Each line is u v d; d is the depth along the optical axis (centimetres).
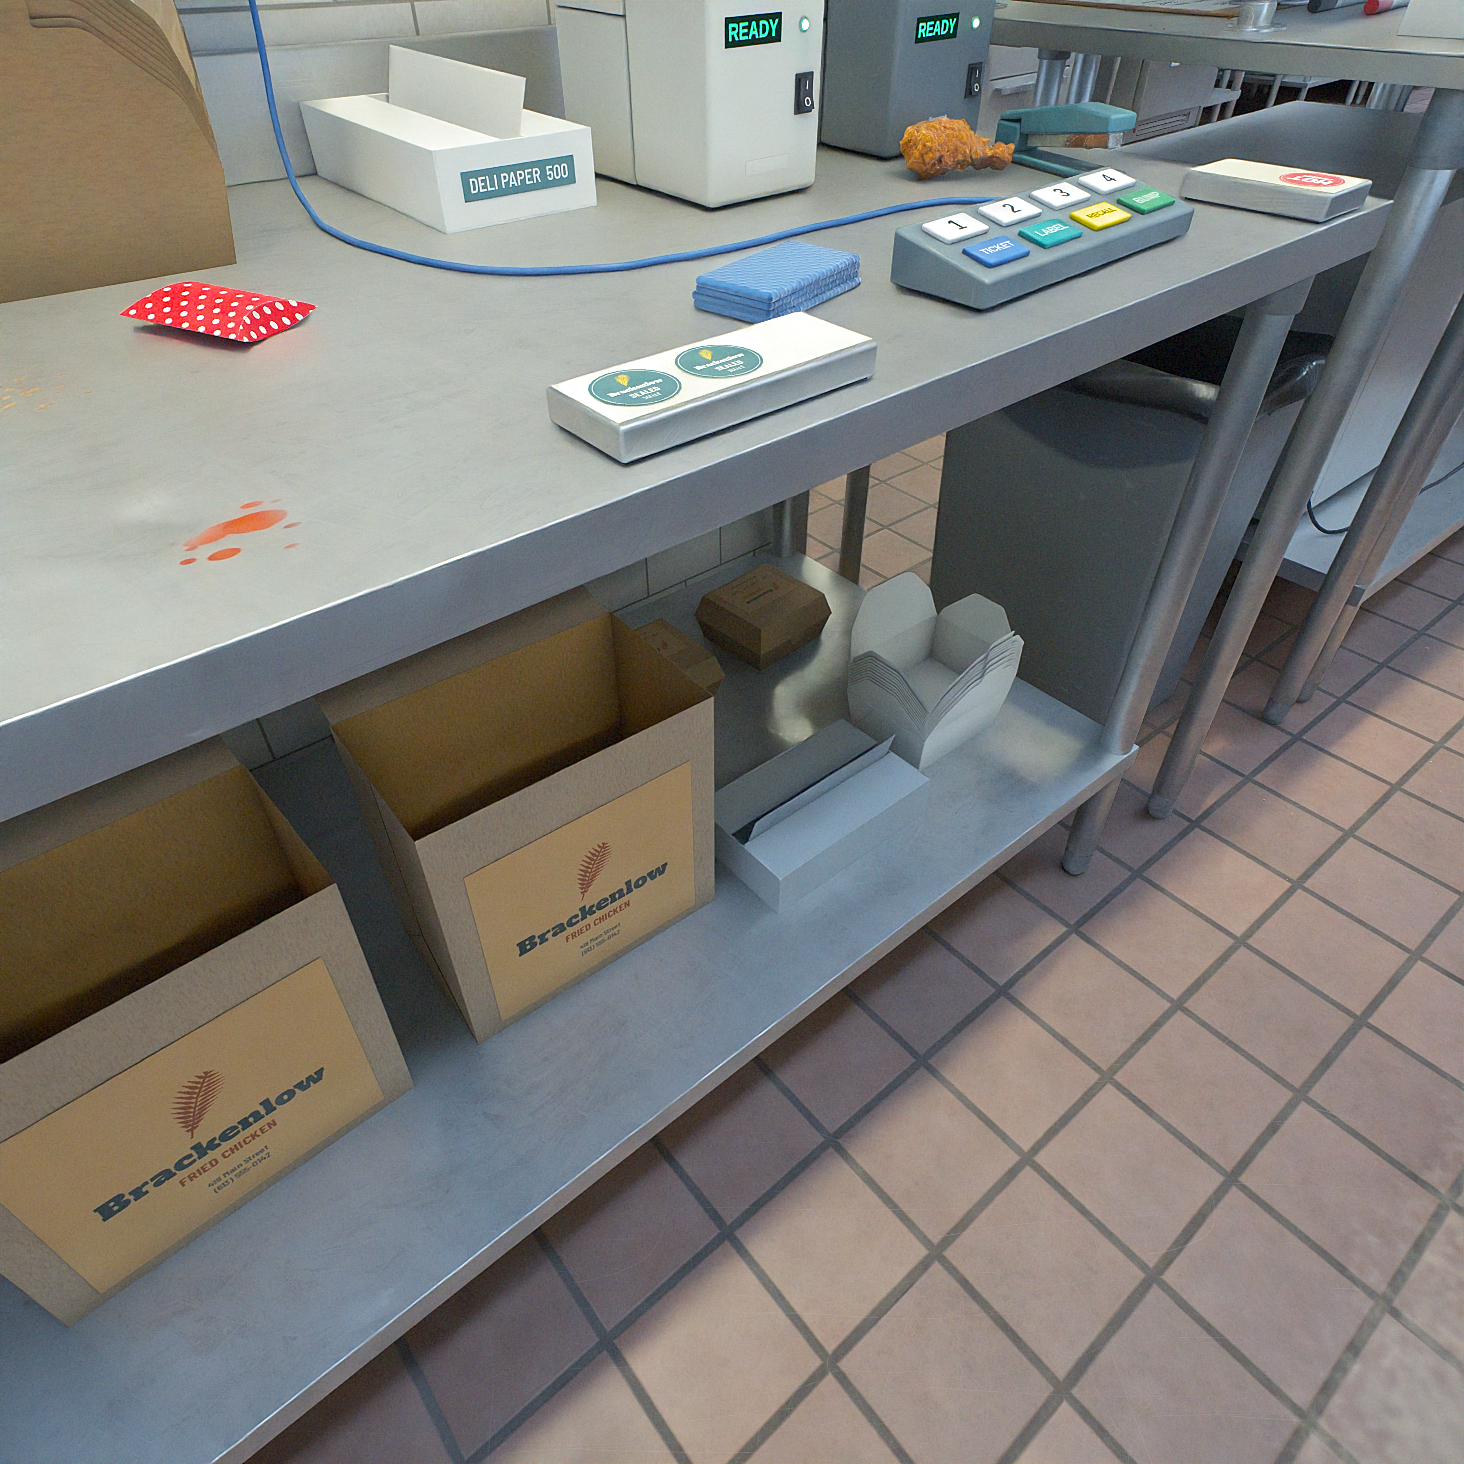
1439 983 132.3
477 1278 104.7
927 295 70.3
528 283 72.7
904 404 58.1
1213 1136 116.2
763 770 118.7
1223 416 100.0
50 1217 72.3
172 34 69.9
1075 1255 106.3
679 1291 103.6
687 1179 112.3
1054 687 168.6
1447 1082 121.7
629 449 49.4
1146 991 131.1
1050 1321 101.6
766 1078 121.6
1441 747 167.7
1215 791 159.8
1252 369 96.3
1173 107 467.6
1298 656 162.8
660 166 89.8
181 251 73.1
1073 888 144.4
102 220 69.0
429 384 58.2
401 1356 99.4
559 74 108.2
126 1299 80.8
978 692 121.7
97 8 62.1
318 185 94.8
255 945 72.4
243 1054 77.0
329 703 90.1
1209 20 112.0
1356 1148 115.4
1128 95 453.3
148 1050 70.7
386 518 46.0
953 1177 112.5
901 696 120.0
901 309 68.1
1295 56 98.2
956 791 124.4
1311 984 132.1
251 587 41.5
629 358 61.4
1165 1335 100.7
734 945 106.4
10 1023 82.3
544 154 84.4
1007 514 159.7
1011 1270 105.1
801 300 67.1
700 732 93.1
